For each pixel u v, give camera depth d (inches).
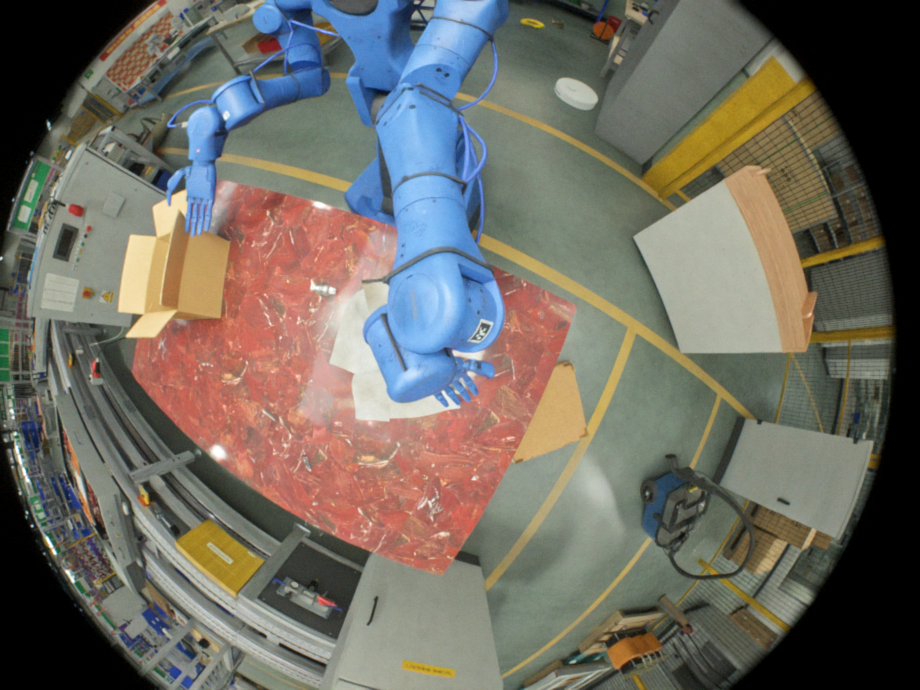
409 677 16.23
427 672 17.77
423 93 10.38
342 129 56.64
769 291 22.85
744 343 31.70
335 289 23.82
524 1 58.04
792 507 17.67
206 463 53.49
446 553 23.50
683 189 56.12
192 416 24.02
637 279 55.01
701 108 27.29
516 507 53.23
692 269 39.88
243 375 24.20
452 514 23.69
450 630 27.42
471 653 22.95
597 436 53.75
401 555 23.49
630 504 52.97
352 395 24.13
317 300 24.45
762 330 26.48
